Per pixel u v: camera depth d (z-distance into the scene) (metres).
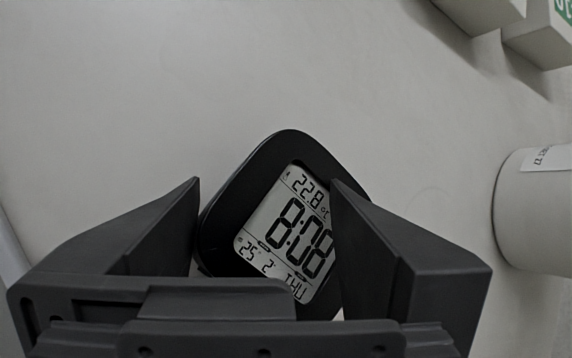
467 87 0.249
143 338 0.052
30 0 0.120
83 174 0.130
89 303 0.065
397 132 0.212
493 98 0.266
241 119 0.162
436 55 0.232
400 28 0.216
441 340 0.062
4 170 0.116
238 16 0.163
